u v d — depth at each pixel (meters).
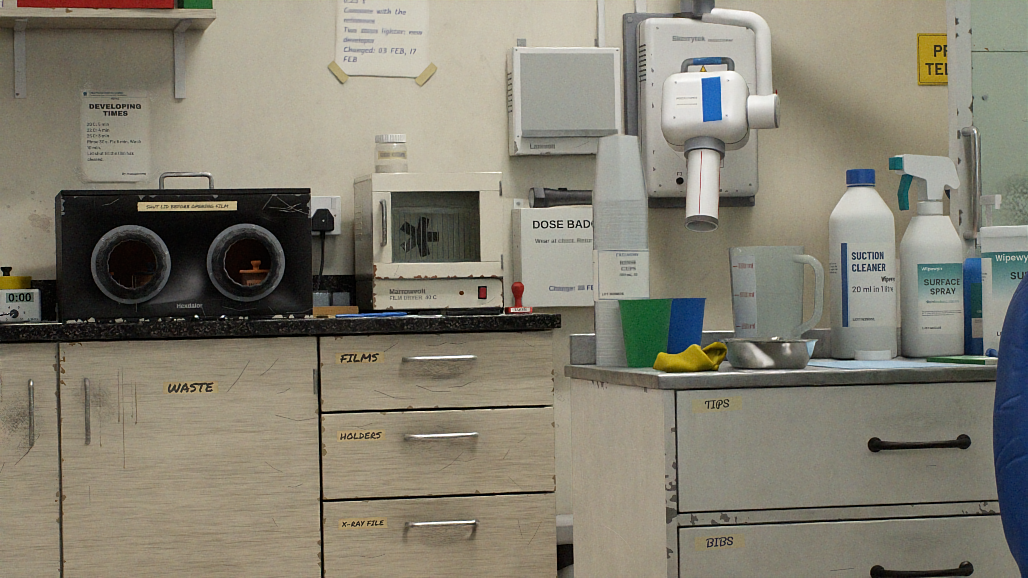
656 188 5.422
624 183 3.141
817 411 2.834
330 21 5.394
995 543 2.881
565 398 5.507
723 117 5.073
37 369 4.729
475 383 4.920
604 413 3.051
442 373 4.905
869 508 2.849
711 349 2.889
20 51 5.238
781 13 5.625
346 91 5.401
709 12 5.135
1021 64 4.276
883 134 5.678
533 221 5.400
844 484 2.840
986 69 4.262
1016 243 3.127
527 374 4.944
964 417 2.874
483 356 4.924
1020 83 4.276
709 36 5.451
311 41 5.384
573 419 3.207
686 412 2.799
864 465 2.846
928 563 2.863
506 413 4.934
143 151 5.299
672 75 5.141
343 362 4.861
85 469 4.748
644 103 5.443
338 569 4.856
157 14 5.092
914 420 2.860
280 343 4.834
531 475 4.944
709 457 2.805
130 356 4.769
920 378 2.853
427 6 5.439
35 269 5.250
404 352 4.888
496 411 4.929
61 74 5.265
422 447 4.895
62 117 5.265
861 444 2.845
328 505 4.853
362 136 5.408
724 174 5.456
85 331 4.725
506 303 5.478
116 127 5.287
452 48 5.454
